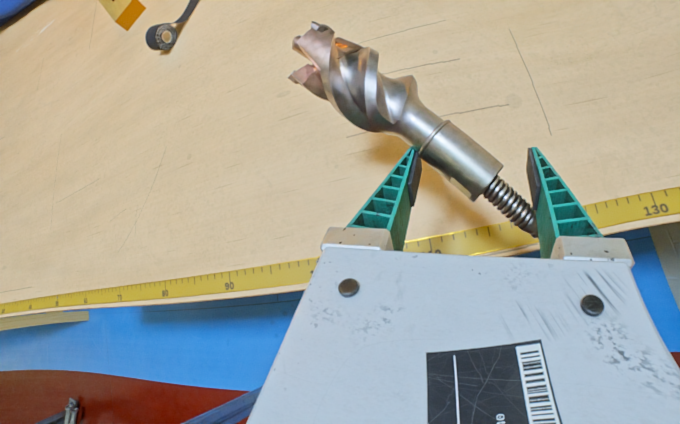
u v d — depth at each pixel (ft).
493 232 0.821
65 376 5.393
